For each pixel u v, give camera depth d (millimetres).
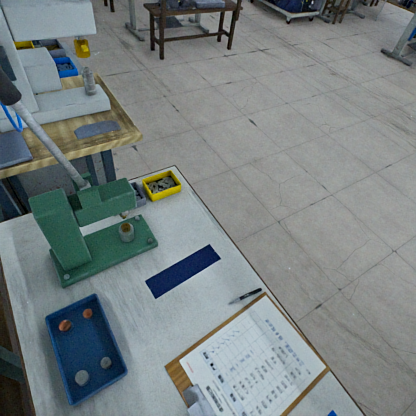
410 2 4606
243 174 2170
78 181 572
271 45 3816
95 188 586
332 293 1629
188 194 969
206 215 921
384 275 1745
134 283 751
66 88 1195
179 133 2396
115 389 601
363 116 2919
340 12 4816
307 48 3894
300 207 2022
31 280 725
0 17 770
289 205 2022
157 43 3143
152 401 595
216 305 739
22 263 750
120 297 723
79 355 630
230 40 3490
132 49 3273
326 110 2910
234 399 611
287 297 1583
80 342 646
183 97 2756
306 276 1679
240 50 3600
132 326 683
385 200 2168
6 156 895
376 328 1529
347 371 1378
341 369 1380
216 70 3185
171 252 821
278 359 671
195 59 3297
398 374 1396
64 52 1465
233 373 642
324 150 2479
